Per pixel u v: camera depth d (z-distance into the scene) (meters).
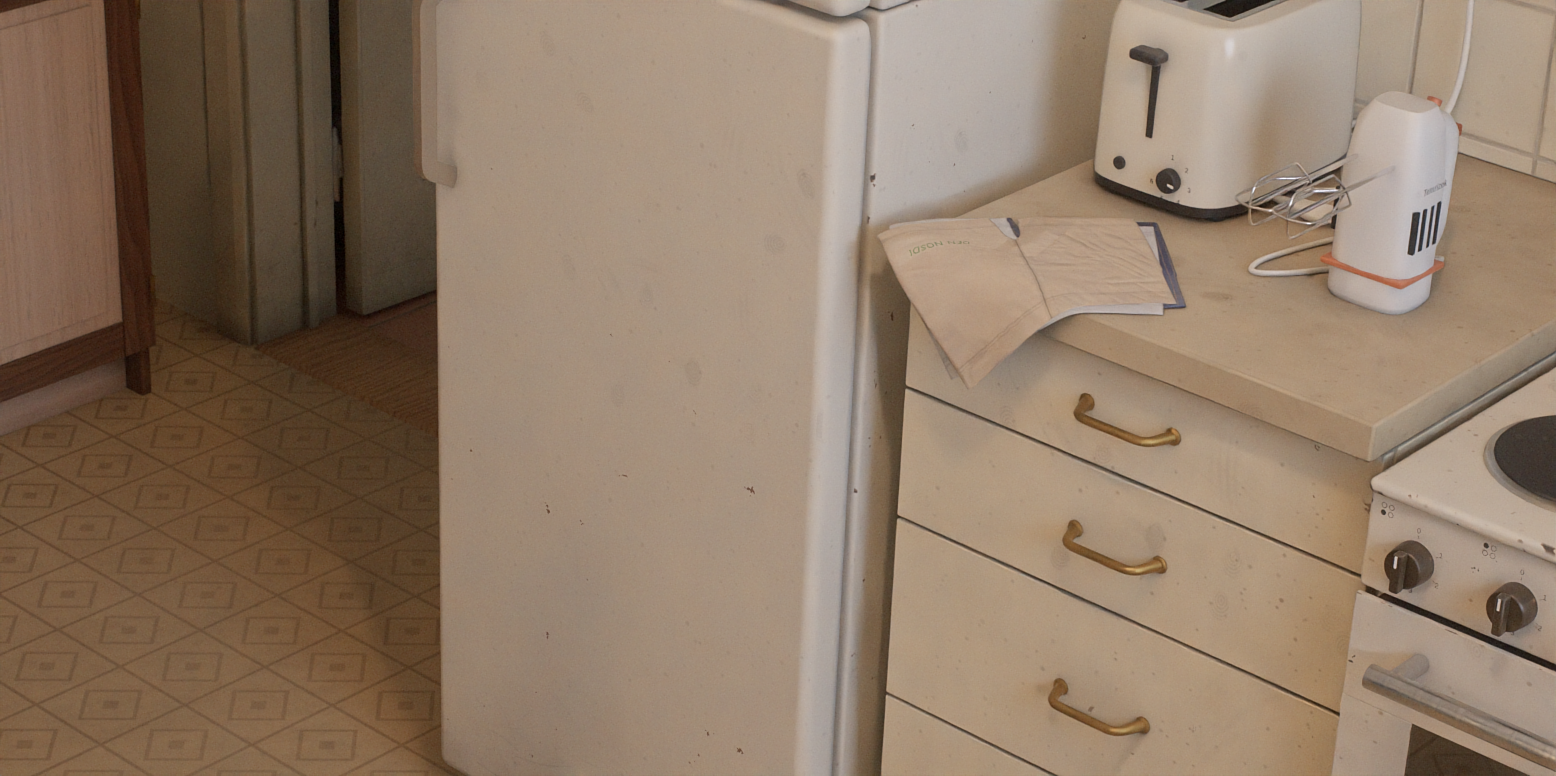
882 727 3.307
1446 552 2.619
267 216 4.638
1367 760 2.733
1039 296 2.837
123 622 3.983
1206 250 2.954
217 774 3.685
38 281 4.311
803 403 3.050
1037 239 2.941
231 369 4.640
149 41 4.659
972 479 3.006
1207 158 2.980
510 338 3.316
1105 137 3.047
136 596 4.042
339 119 5.058
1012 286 2.856
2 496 4.264
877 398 3.103
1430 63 3.195
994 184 3.137
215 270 4.701
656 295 3.143
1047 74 3.145
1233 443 2.780
